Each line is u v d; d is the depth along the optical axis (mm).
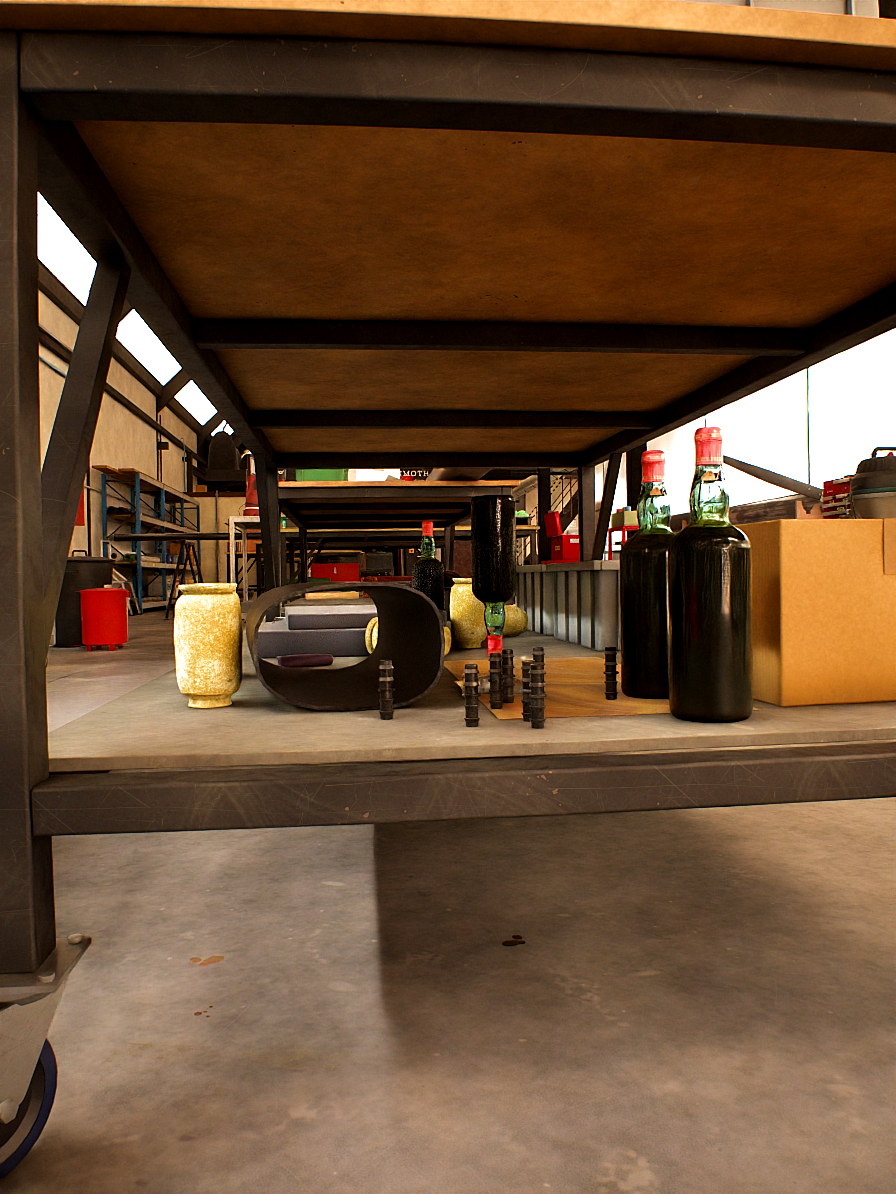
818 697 928
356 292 1306
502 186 953
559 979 991
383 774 696
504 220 1046
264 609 945
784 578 916
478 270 1220
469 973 1011
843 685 931
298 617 1615
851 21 687
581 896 1250
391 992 967
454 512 5875
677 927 1131
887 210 1018
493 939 1106
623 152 876
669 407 2212
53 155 756
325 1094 772
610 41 687
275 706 991
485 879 1329
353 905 1230
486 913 1194
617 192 971
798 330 1526
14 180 652
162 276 1178
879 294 1312
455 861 1417
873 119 723
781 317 1459
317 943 1102
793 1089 762
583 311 1418
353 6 646
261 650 1591
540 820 1647
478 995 957
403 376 1864
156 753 729
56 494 801
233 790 680
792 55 705
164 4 632
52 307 10529
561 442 2834
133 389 14518
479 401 2146
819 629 925
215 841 1542
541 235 1095
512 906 1217
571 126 728
